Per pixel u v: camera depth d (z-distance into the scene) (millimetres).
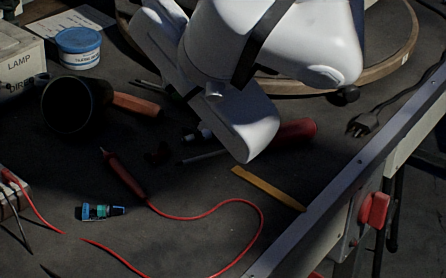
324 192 995
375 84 1235
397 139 1137
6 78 1092
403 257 2184
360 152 1074
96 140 1062
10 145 1040
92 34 1230
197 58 679
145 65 1242
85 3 1420
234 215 947
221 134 787
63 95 1089
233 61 658
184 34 698
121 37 1317
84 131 1045
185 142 1065
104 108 1084
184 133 1088
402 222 2312
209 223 932
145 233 911
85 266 860
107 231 910
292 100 1179
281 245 906
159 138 1074
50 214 929
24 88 1130
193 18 660
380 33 1288
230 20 605
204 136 1063
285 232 926
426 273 2136
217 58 658
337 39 617
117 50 1278
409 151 1306
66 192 965
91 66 1222
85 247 885
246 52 627
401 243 2233
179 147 1059
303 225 938
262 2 612
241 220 940
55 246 883
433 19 1451
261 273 866
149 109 1096
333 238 1102
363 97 1199
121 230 912
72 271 852
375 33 1287
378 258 1893
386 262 2163
